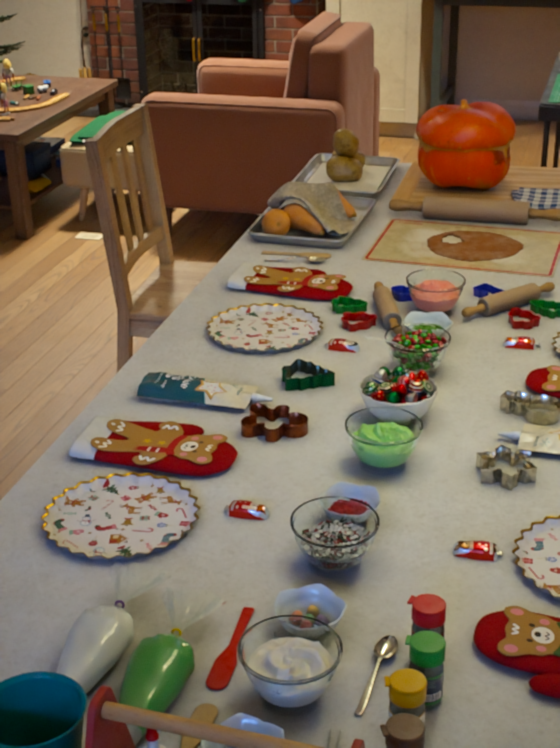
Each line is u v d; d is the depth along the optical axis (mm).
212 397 2056
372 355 2243
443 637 1431
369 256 2711
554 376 2100
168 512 1767
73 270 4800
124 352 3288
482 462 1847
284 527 1727
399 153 6236
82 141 5156
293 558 1657
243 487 1827
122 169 5135
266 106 4747
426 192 3073
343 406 2060
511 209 2866
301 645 1406
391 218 2945
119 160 5121
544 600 1562
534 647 1447
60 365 4007
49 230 5243
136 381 2162
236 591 1591
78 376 3929
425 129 3027
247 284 2528
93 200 5616
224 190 4931
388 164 3350
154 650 1405
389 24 6245
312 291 2488
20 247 5054
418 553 1662
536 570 1621
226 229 5213
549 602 1558
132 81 7046
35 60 7474
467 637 1497
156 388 2078
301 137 4745
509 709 1380
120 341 3276
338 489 1764
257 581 1610
